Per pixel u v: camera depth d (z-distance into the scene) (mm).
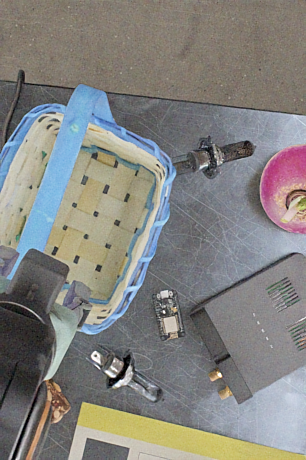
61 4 1831
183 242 810
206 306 784
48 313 376
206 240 810
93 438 800
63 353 381
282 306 783
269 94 1822
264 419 803
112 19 1830
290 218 737
